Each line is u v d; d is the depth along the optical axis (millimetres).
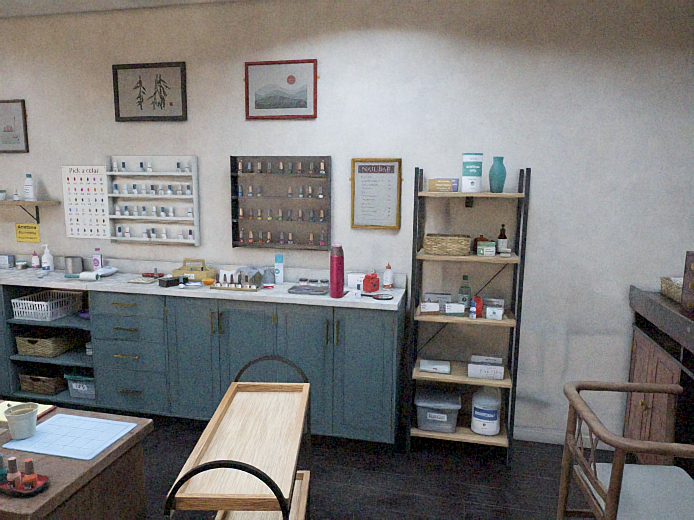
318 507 2432
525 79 2800
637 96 2691
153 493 2527
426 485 2618
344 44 2990
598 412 2978
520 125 2841
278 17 3053
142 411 3198
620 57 2682
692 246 2738
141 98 3323
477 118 2886
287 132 3146
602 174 2785
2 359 3388
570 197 2838
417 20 2880
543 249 2911
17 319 3353
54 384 3377
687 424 2258
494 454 2923
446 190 2756
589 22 2690
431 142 2962
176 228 3409
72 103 3451
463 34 2837
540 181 2861
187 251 3423
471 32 2826
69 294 3661
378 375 2810
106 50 3337
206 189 3324
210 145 3273
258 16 3079
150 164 3349
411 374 2849
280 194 3210
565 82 2758
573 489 2597
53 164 3556
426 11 2862
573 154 2802
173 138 3323
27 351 3380
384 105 2991
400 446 3001
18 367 3449
